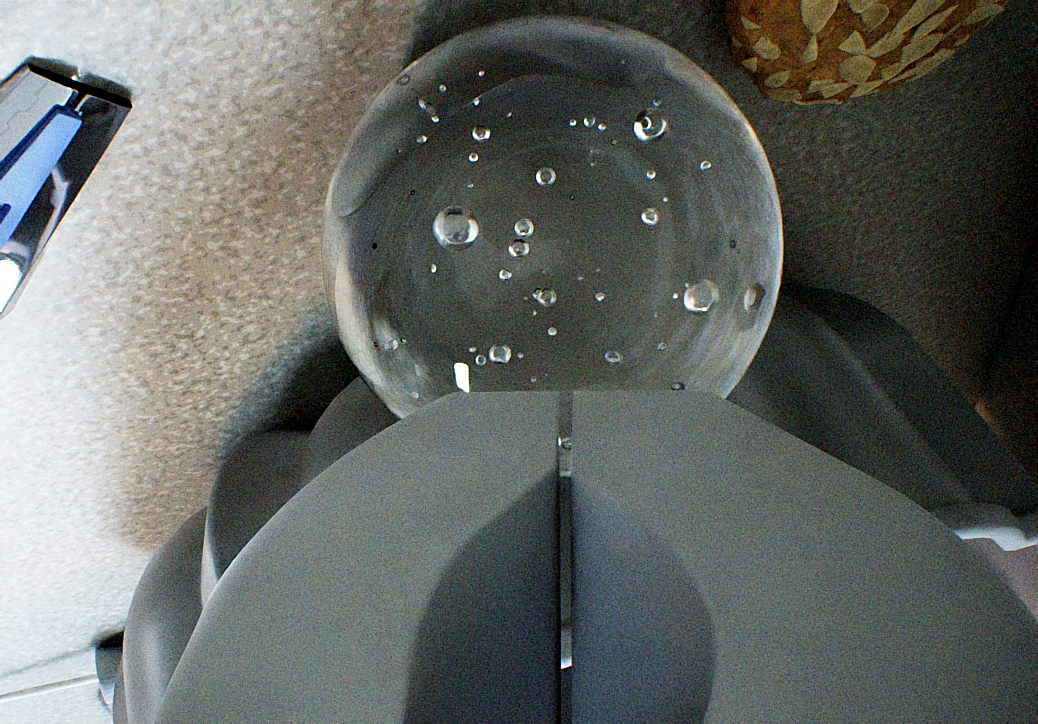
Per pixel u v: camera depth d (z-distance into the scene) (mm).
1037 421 439
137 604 340
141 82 239
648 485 124
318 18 239
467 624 118
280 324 315
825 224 351
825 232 354
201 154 259
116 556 388
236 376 328
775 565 108
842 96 278
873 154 329
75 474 344
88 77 234
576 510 131
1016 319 425
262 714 96
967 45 302
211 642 104
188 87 243
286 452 325
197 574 328
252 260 292
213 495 318
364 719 95
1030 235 391
